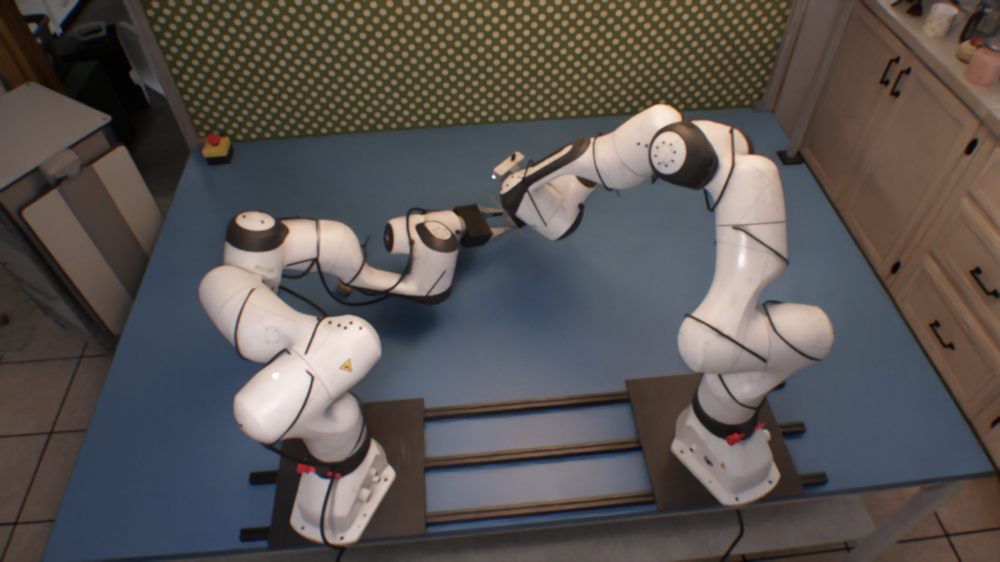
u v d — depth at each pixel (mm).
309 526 1201
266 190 1904
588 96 2062
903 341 1501
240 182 1931
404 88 1980
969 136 1935
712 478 1251
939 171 2071
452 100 2028
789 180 1894
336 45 1855
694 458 1279
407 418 1362
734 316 1021
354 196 1878
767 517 1724
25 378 2333
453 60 1925
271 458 1333
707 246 1719
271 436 969
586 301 1600
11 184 1728
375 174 1943
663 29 1911
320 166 1974
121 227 1967
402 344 1522
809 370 1453
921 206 2171
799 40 2609
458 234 1531
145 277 1679
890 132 2312
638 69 2004
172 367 1488
